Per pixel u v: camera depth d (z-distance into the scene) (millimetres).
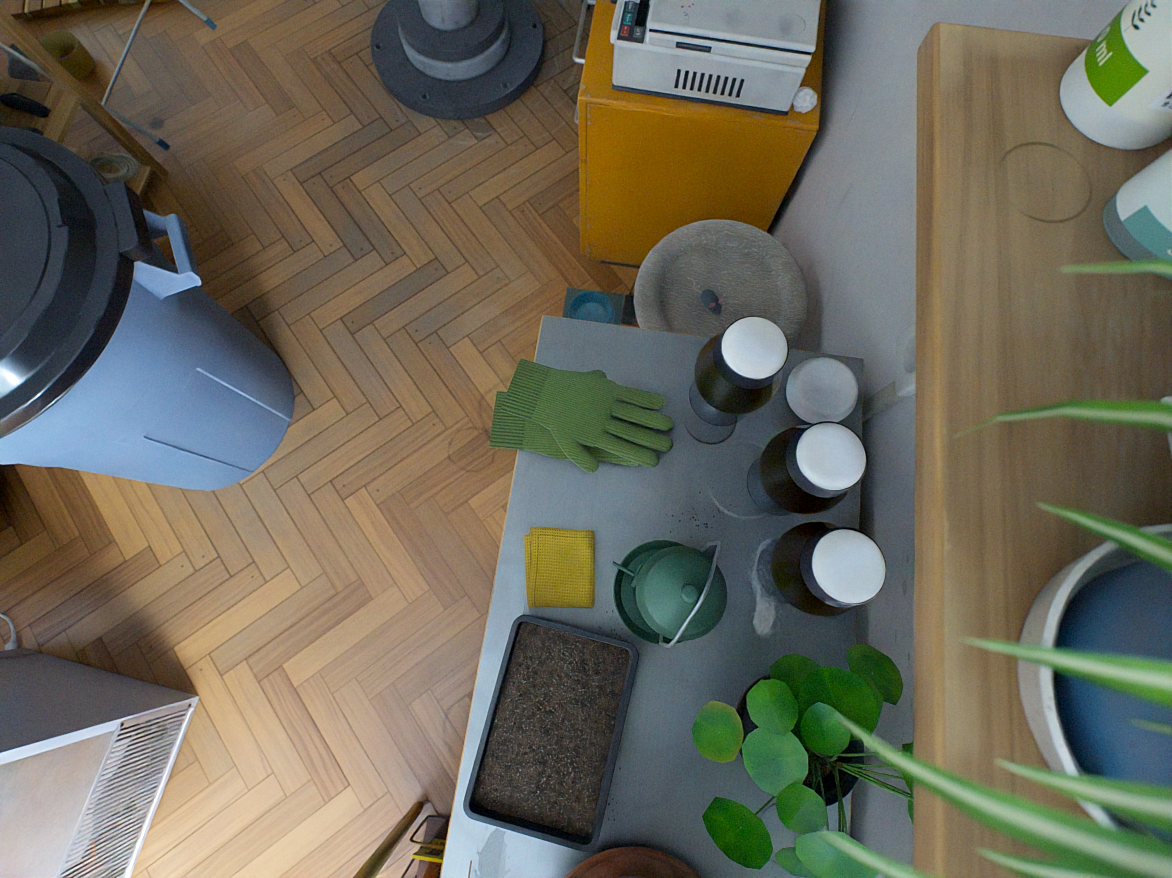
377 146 1772
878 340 760
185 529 1478
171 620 1422
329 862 1294
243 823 1313
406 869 1174
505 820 573
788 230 1290
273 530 1478
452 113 1770
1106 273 286
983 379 271
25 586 1441
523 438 706
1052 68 317
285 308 1634
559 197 1729
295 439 1539
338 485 1508
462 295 1647
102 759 1112
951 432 265
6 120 1419
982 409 268
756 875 600
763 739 478
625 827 611
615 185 1312
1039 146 304
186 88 1823
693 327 989
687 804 617
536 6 1912
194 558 1460
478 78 1780
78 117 1794
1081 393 270
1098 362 274
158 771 1280
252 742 1355
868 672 534
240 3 1910
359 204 1720
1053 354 275
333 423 1550
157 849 1299
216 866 1291
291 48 1864
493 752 597
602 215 1424
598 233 1499
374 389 1575
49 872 1051
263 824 1312
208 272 1662
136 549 1465
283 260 1672
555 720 603
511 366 1593
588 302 1633
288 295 1644
